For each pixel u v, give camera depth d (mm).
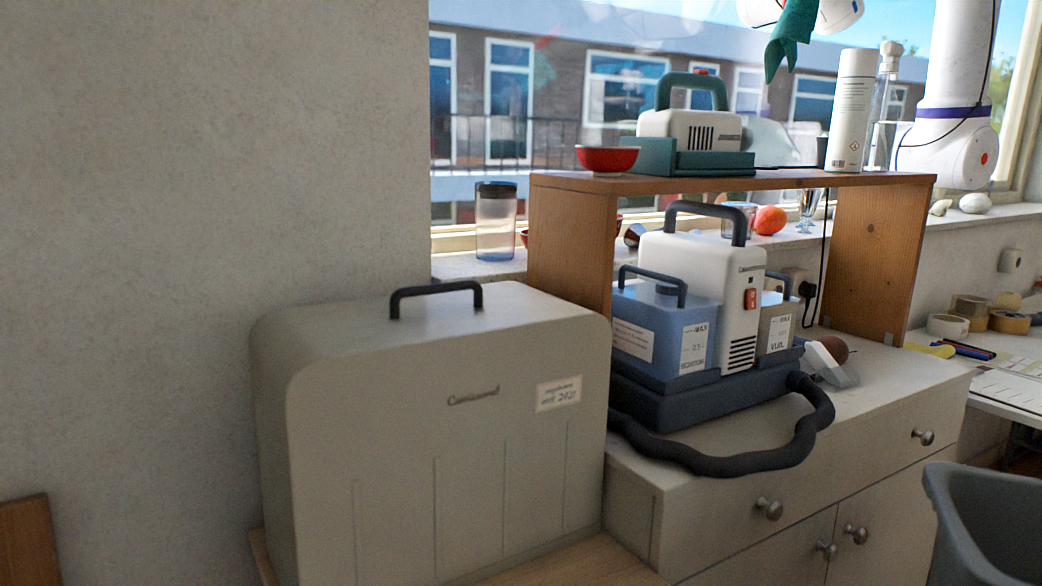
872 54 1153
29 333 740
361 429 684
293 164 858
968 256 2071
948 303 2070
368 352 667
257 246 856
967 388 1295
